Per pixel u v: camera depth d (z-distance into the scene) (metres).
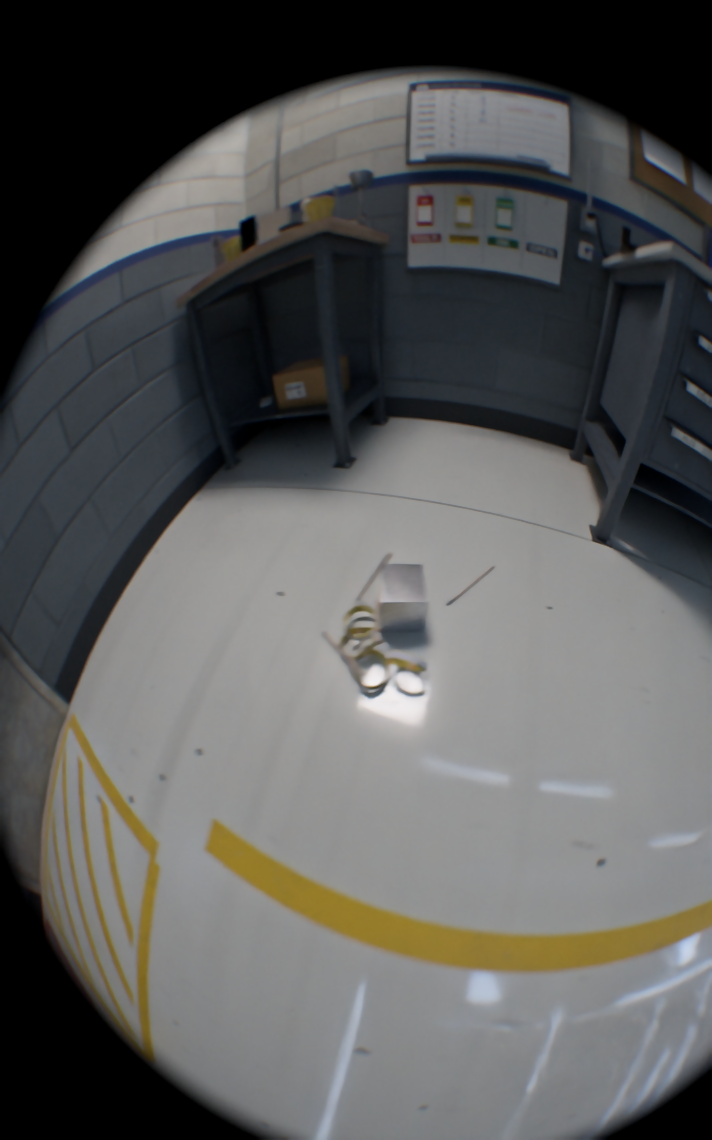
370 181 0.415
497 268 0.765
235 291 0.736
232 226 0.480
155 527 0.904
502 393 1.223
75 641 0.520
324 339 0.751
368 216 0.633
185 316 0.611
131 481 0.703
